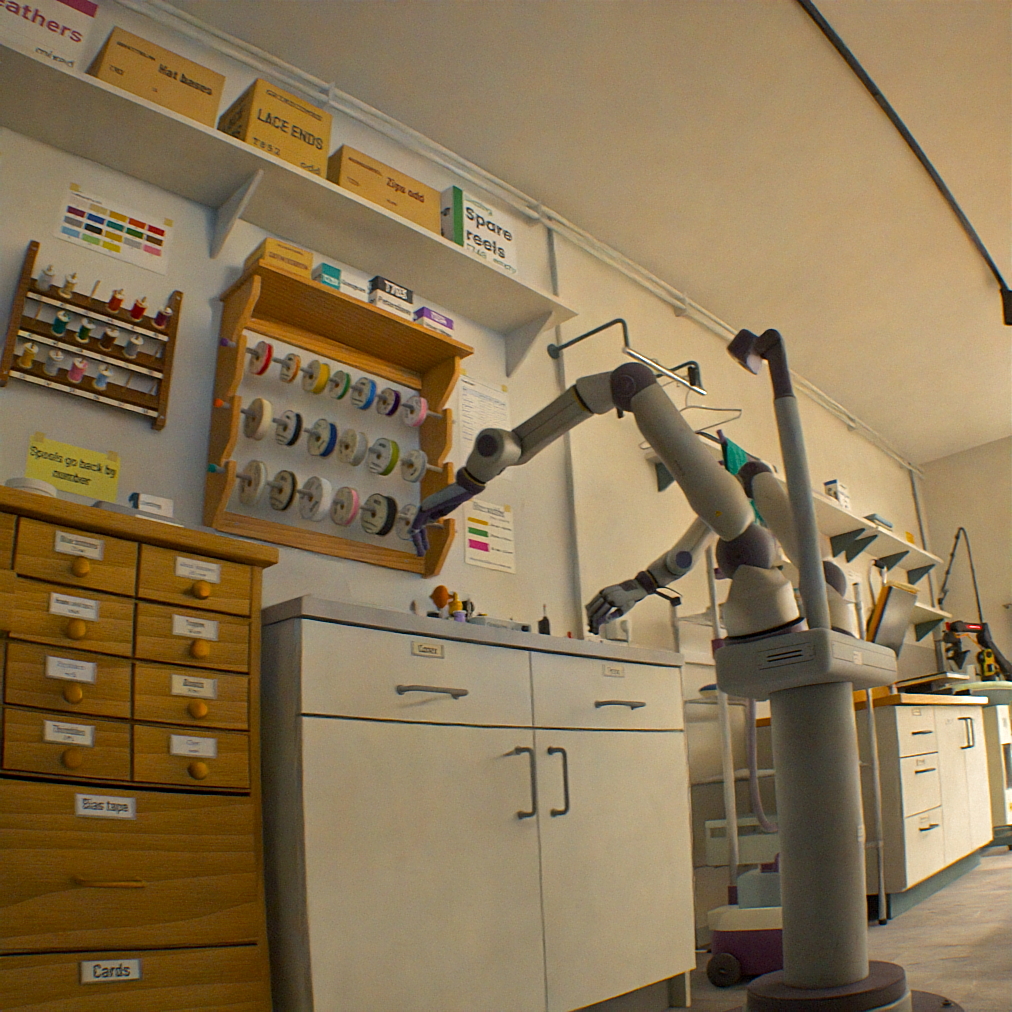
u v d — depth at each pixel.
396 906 1.370
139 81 1.677
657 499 3.135
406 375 2.365
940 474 5.636
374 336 2.207
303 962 1.233
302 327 2.140
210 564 1.359
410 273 2.393
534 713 1.734
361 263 2.330
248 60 2.167
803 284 3.610
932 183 2.903
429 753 1.518
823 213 3.123
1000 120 2.540
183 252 1.947
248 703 1.360
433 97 2.528
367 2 2.135
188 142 1.798
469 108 2.585
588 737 1.832
